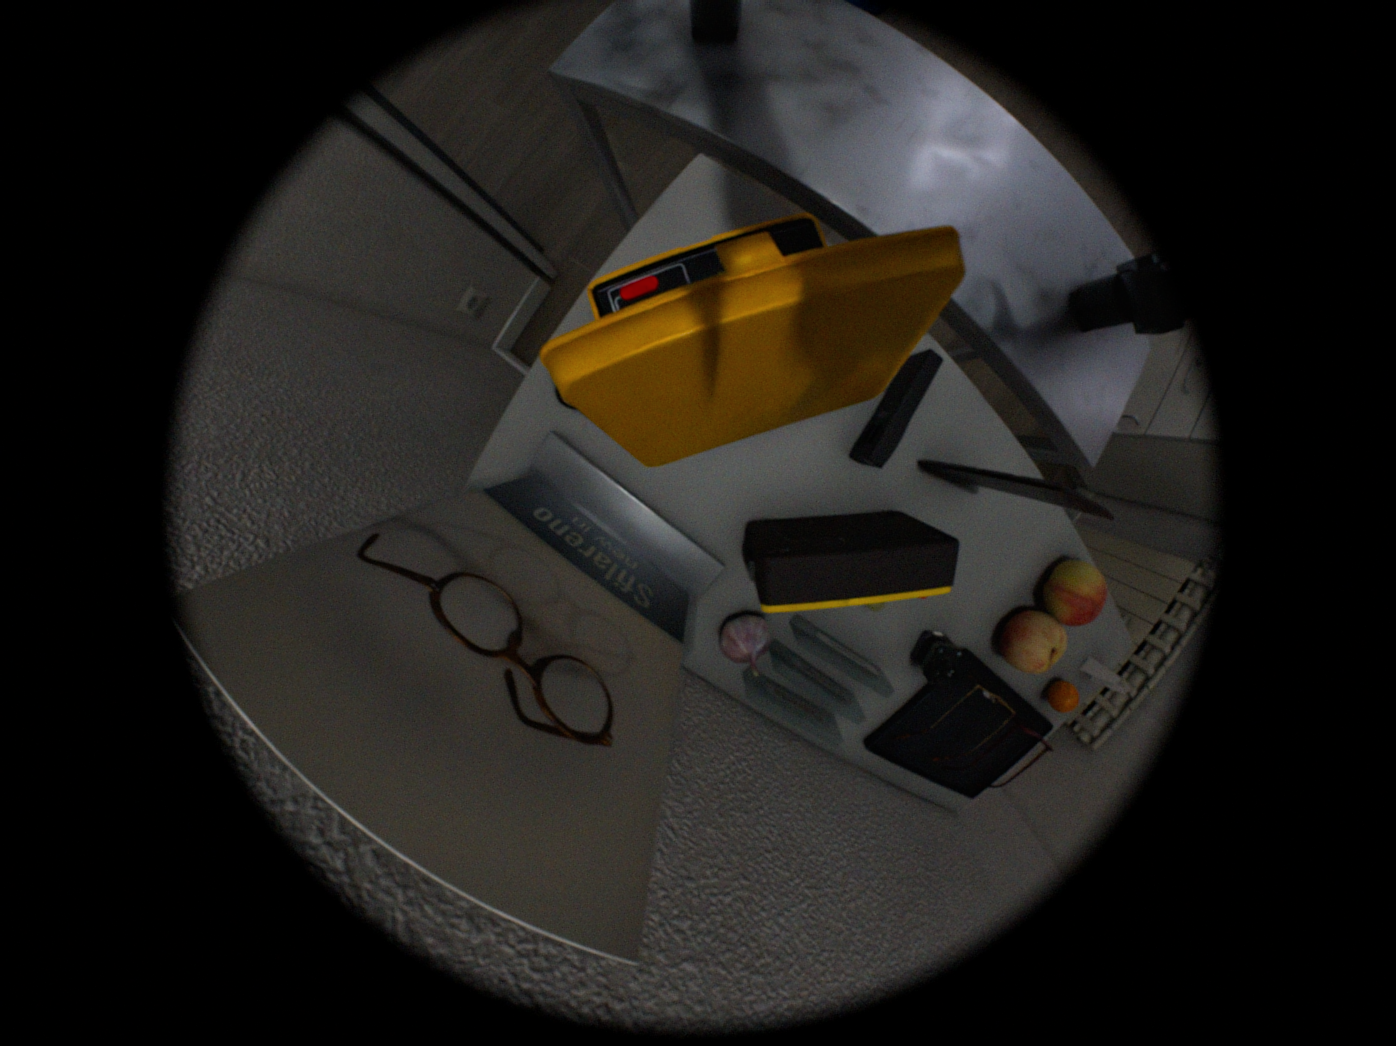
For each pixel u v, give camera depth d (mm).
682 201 284
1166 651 512
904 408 274
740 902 175
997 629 365
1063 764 638
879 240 111
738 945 144
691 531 356
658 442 216
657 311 123
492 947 89
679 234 292
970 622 364
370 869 85
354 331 458
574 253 1058
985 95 223
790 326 132
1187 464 543
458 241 649
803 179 276
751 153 274
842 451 330
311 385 290
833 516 337
